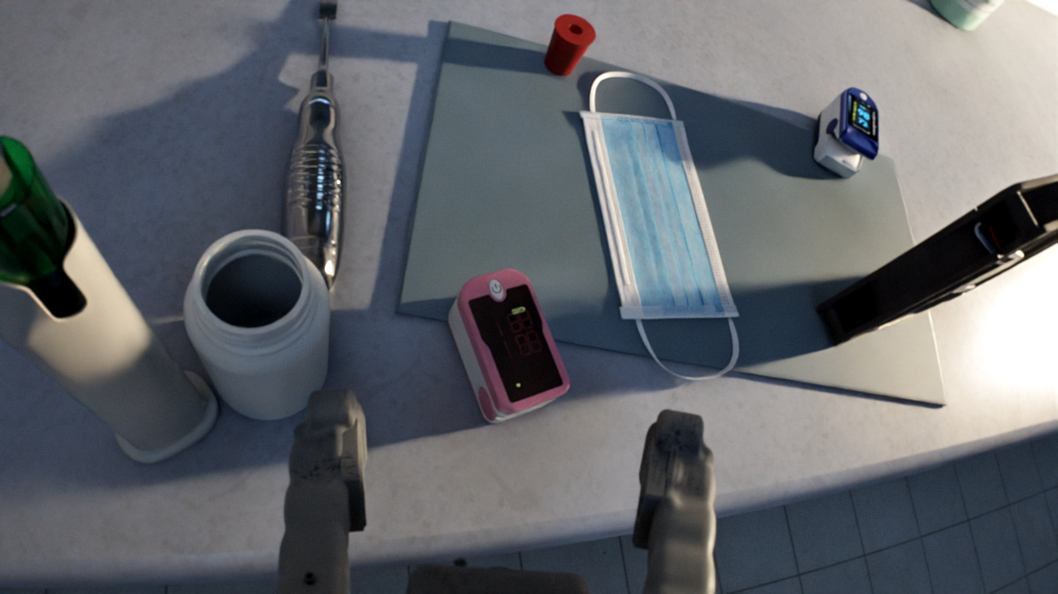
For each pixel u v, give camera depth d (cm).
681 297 32.9
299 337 19.5
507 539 26.1
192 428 23.2
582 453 28.4
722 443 30.7
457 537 25.4
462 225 31.1
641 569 116.2
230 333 17.8
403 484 25.6
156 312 25.4
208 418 23.9
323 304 20.6
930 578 133.6
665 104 39.0
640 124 37.2
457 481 26.3
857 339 35.8
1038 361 41.3
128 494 22.3
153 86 29.6
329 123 29.1
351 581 101.4
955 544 139.7
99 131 27.8
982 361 39.1
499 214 32.0
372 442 26.0
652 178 35.8
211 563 22.3
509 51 36.9
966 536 141.6
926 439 34.8
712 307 33.3
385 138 32.2
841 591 125.9
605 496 27.9
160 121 28.9
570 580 10.7
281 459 24.6
